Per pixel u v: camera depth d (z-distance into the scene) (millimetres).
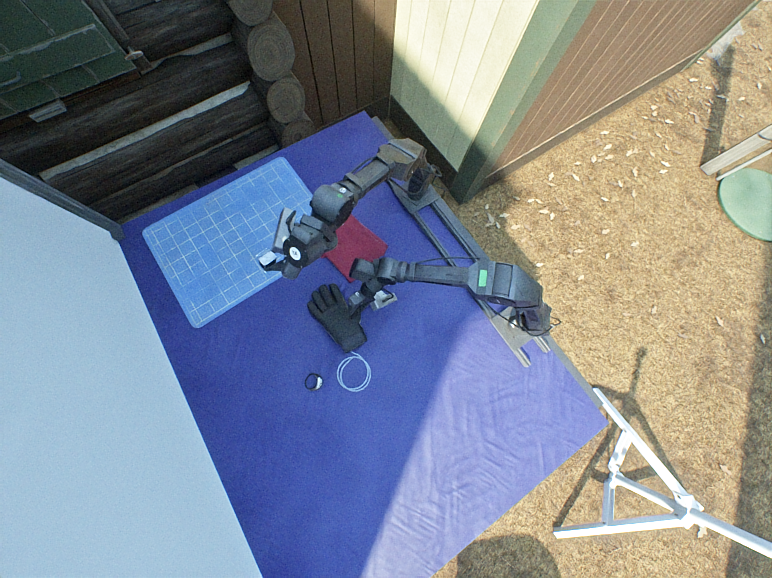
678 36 1624
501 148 1467
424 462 809
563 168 2025
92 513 466
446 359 892
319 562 736
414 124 1868
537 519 1414
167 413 738
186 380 850
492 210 1909
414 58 1550
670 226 1917
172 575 526
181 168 1457
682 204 1971
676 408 1585
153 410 702
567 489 1455
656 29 1365
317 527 757
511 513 1418
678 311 1747
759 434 1560
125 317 795
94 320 690
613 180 2009
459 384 872
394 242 1001
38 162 1068
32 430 455
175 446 702
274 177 1058
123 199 1413
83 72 899
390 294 754
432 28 1341
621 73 1599
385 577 731
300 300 931
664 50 1689
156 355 825
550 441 835
